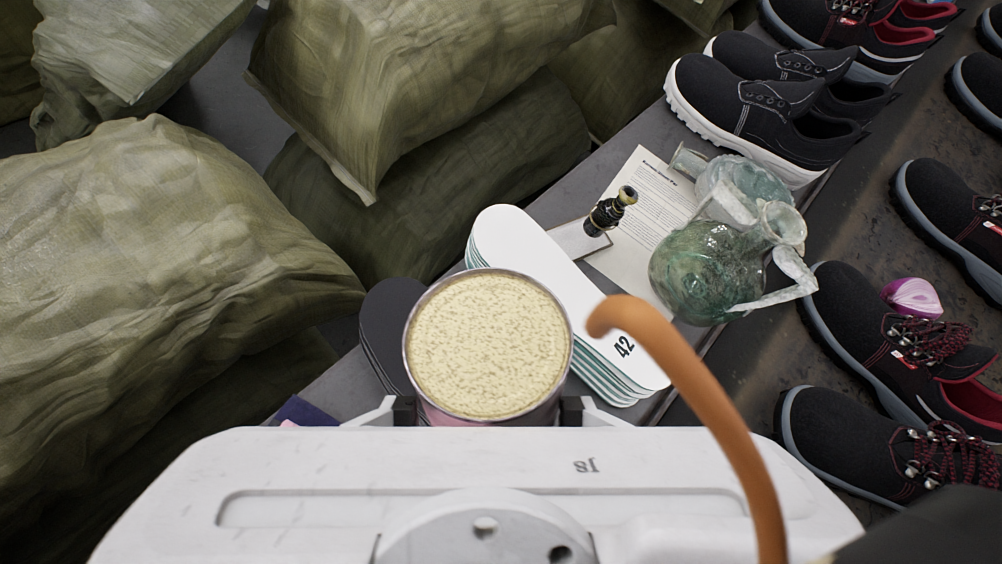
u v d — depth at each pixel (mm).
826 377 642
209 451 153
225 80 1472
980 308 777
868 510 575
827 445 526
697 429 172
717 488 139
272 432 165
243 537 116
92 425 605
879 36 929
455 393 198
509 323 217
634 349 506
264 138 1422
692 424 564
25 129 1259
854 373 637
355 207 1142
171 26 811
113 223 645
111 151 669
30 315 568
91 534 810
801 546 105
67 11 771
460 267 574
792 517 119
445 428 171
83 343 576
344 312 828
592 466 147
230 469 144
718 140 770
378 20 879
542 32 1043
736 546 104
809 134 763
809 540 106
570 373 553
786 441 549
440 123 1045
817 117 734
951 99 1025
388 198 1129
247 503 133
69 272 600
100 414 600
